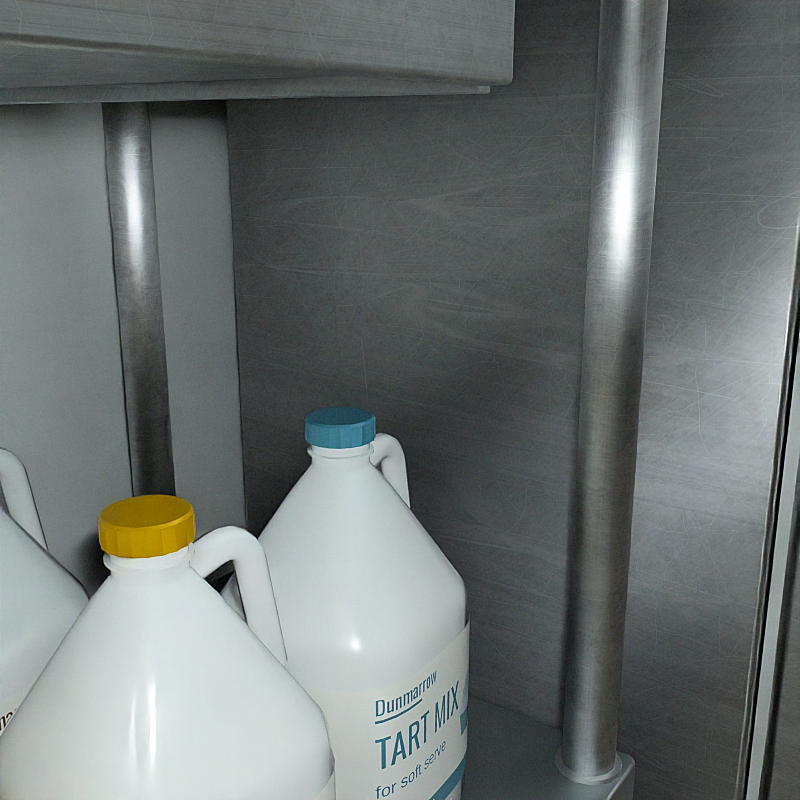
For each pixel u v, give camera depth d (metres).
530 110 0.799
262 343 1.030
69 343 0.932
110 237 0.953
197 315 1.067
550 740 0.773
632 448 0.660
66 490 0.956
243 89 0.515
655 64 0.590
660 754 0.869
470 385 0.894
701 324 0.759
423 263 0.892
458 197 0.856
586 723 0.713
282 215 0.974
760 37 0.688
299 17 0.304
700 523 0.797
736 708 0.817
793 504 0.759
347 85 0.478
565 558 0.878
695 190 0.738
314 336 0.987
